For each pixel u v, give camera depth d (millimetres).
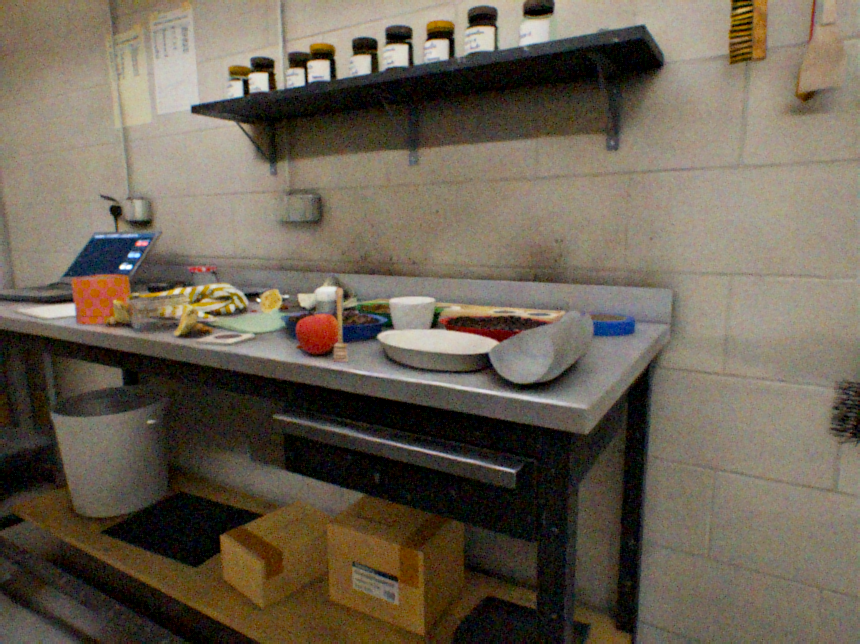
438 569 1255
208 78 1722
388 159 1436
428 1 1312
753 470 1113
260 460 1875
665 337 1088
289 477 1815
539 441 692
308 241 1617
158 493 1828
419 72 1131
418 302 1041
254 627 1251
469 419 739
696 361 1136
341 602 1324
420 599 1207
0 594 1715
